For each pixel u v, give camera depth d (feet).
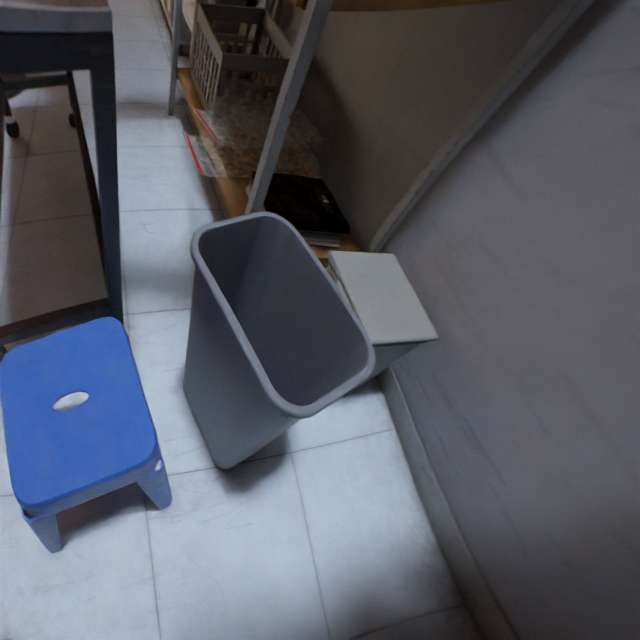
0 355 2.376
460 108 2.198
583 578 1.842
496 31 2.036
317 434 2.894
